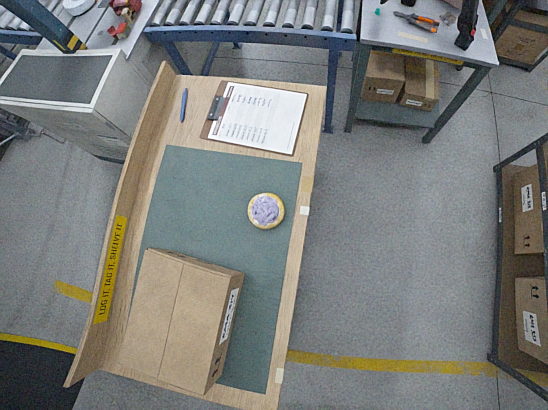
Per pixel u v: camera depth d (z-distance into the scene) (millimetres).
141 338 589
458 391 1290
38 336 1442
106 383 1348
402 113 1662
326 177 1770
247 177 888
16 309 1500
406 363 1365
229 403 654
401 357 1381
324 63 2060
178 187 882
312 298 1529
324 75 2023
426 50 1031
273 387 671
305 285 1556
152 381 674
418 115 1655
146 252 669
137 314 611
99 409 1307
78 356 625
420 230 1637
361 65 1211
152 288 635
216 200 865
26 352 1412
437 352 1375
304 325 1475
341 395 1318
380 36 1046
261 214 805
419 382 1321
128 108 1152
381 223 1663
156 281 641
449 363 1347
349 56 2077
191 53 1640
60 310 1492
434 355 1370
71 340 1430
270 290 771
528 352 1203
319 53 2093
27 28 1220
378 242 1625
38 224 1696
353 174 1771
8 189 1800
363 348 1414
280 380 678
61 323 1465
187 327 599
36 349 1415
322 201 1721
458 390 1291
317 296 1532
